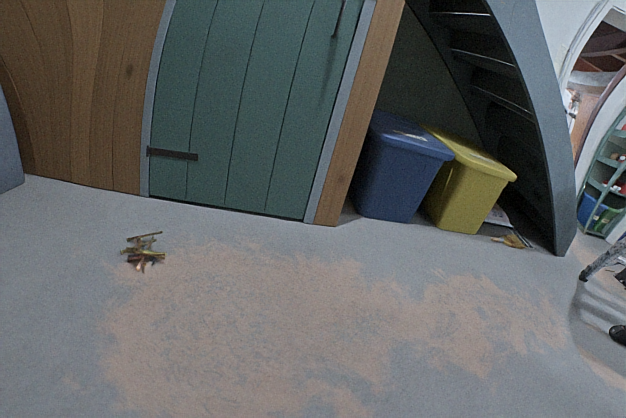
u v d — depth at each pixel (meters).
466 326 0.969
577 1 1.626
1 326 0.480
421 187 1.411
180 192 1.168
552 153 1.270
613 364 0.859
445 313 1.012
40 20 0.721
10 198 0.823
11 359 0.438
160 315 0.723
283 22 0.906
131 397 0.471
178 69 0.934
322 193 1.242
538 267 1.491
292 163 1.166
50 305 0.558
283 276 0.997
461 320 0.993
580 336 0.970
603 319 1.131
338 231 1.315
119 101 0.943
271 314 0.848
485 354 0.853
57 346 0.482
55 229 0.796
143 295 0.757
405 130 1.459
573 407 0.656
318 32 0.937
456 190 1.454
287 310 0.876
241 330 0.771
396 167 1.340
